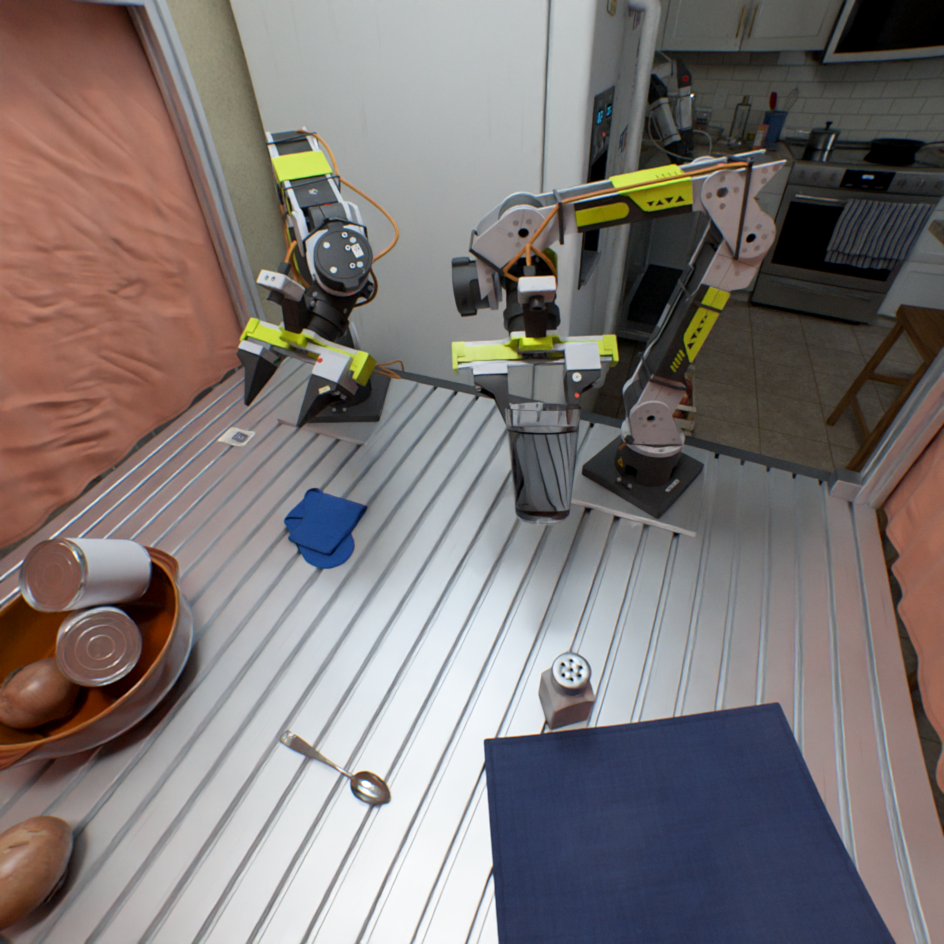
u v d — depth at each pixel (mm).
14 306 667
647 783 496
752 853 446
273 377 1060
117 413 865
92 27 670
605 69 939
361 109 990
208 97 993
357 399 928
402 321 1331
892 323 3008
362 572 700
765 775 494
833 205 2621
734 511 762
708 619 632
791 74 2775
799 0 2388
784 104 2806
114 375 840
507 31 817
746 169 472
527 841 462
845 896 422
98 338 794
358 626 640
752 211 496
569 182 958
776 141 2916
